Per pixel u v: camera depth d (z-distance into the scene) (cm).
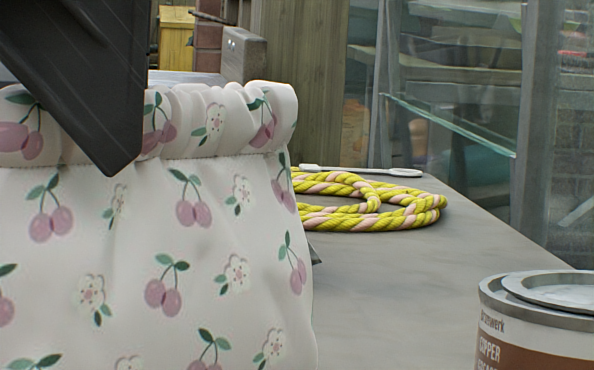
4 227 42.0
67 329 42.6
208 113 46.6
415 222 87.6
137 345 44.2
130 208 44.9
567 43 199.2
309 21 123.4
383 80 173.6
